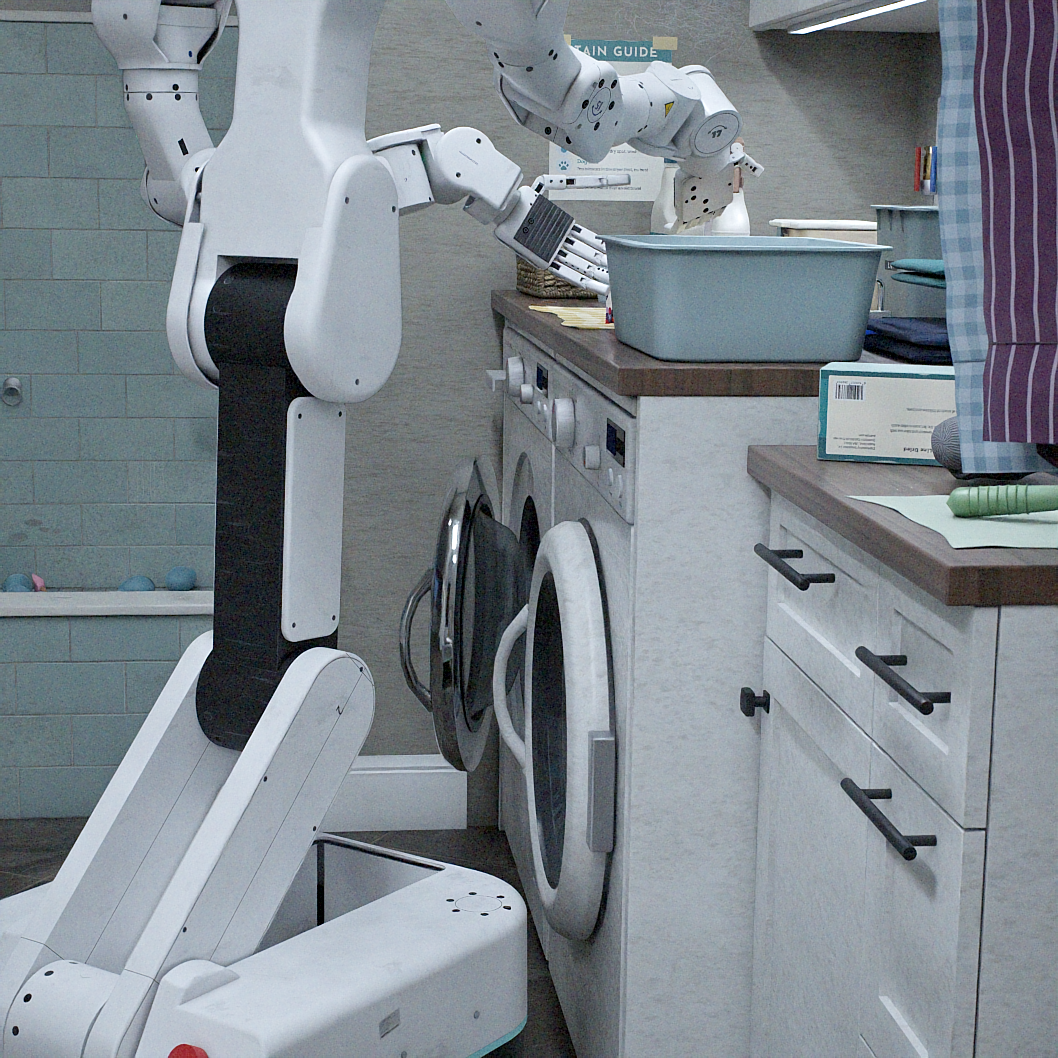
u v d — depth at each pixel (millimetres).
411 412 3680
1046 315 1380
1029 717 1588
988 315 1408
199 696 2290
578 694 2420
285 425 2209
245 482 2244
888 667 1722
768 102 3658
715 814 2313
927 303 2611
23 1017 2098
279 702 2216
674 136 2652
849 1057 1932
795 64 3652
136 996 2053
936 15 3221
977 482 1987
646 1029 2349
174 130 2370
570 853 2454
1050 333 1379
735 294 2250
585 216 3655
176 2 2353
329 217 2148
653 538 2249
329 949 2198
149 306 4369
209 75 4301
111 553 4452
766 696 2254
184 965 2083
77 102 4279
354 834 3770
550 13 2175
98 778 3832
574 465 2708
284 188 2190
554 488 2995
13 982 2131
